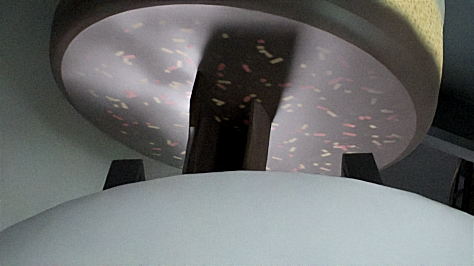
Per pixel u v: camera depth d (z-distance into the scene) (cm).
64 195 18.8
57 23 13.4
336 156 15.8
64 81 14.7
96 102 15.4
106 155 20.0
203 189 5.9
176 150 17.1
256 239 5.1
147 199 5.9
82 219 5.8
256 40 12.1
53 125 19.6
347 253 5.0
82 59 13.7
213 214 5.4
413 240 5.3
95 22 12.4
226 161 15.1
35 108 19.6
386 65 12.1
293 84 13.2
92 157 19.7
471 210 29.1
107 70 14.0
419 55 12.4
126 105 15.3
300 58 12.4
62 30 13.1
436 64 13.1
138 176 9.2
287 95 13.7
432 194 35.3
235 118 14.9
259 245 5.0
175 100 14.7
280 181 6.1
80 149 19.6
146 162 20.9
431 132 23.7
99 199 6.1
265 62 12.7
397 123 13.9
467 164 29.9
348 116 14.0
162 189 6.0
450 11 22.4
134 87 14.4
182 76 13.7
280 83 13.3
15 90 19.8
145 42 12.8
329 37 11.6
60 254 5.3
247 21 11.6
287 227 5.3
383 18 11.7
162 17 11.9
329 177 6.4
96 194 6.4
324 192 5.9
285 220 5.4
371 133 14.5
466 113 26.0
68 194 18.8
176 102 14.7
